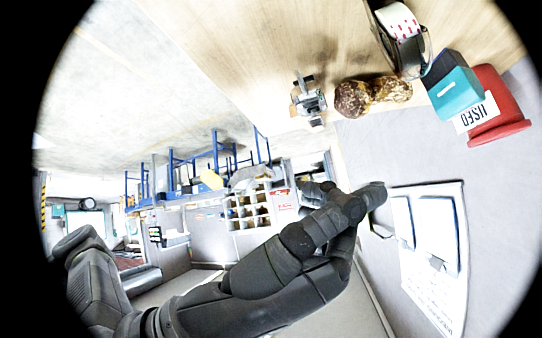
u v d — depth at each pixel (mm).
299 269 73
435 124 433
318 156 4551
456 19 84
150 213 1780
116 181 2631
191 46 102
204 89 1186
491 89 135
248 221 4160
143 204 1974
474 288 274
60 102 510
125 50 553
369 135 1125
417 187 607
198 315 56
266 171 1818
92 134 1039
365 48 141
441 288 432
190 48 104
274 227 4043
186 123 1588
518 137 157
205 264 4219
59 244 98
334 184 127
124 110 1006
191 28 86
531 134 126
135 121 1211
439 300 431
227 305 60
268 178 2111
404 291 814
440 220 448
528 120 97
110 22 356
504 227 205
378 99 188
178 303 66
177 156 2391
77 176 1662
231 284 68
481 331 190
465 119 193
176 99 1177
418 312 606
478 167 286
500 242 212
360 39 129
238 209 3902
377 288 1505
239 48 121
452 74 131
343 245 84
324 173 5564
